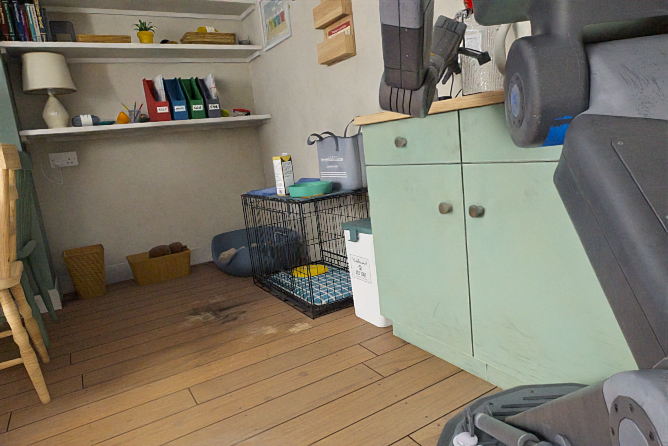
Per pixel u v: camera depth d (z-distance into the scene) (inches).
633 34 21.81
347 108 92.83
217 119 118.46
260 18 119.09
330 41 89.06
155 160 122.44
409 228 57.77
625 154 15.59
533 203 41.46
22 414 58.23
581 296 39.08
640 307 13.37
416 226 56.49
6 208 56.56
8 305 57.70
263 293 96.88
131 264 111.49
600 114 17.22
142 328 84.06
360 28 84.13
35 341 71.65
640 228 13.67
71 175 112.58
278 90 119.37
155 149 122.17
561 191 18.47
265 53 122.04
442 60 36.54
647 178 14.75
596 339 38.63
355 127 91.62
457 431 30.76
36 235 98.51
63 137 110.23
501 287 46.55
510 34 57.62
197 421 52.43
